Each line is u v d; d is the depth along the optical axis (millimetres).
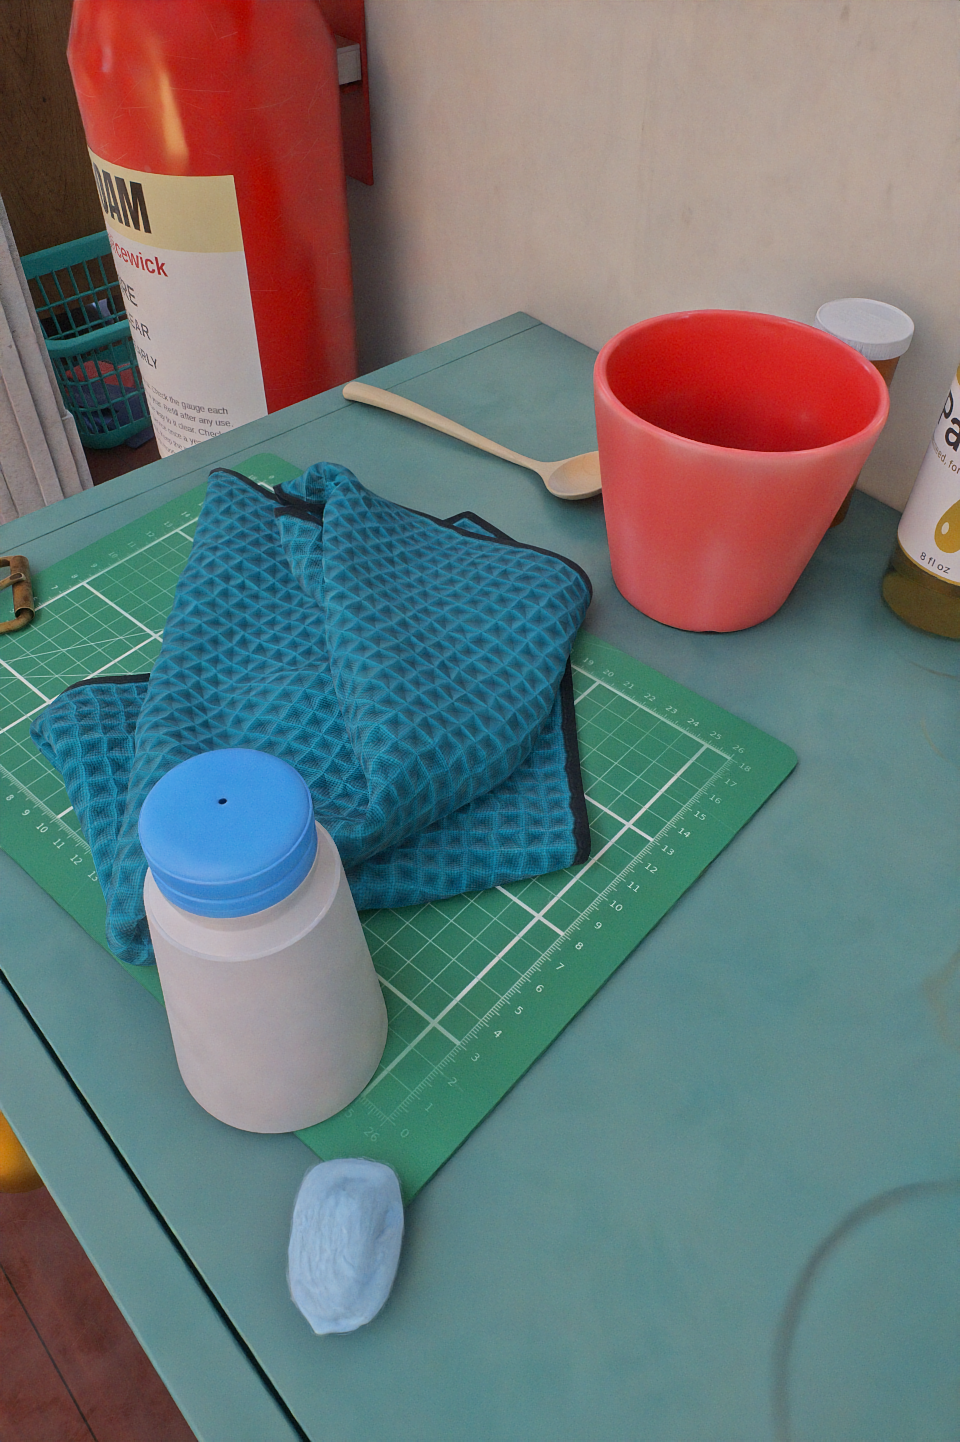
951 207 416
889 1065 313
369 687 358
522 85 549
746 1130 299
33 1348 1049
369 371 791
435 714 355
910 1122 301
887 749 398
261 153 562
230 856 223
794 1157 294
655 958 336
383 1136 293
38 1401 1019
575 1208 284
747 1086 308
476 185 610
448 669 379
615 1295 270
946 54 391
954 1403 254
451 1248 277
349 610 391
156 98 534
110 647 424
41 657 420
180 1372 259
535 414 552
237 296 611
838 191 448
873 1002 327
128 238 602
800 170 456
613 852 360
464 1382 256
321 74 565
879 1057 314
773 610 439
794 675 424
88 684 395
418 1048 311
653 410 445
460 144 604
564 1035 318
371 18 608
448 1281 271
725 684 420
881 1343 263
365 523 441
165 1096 303
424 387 569
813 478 369
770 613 439
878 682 422
